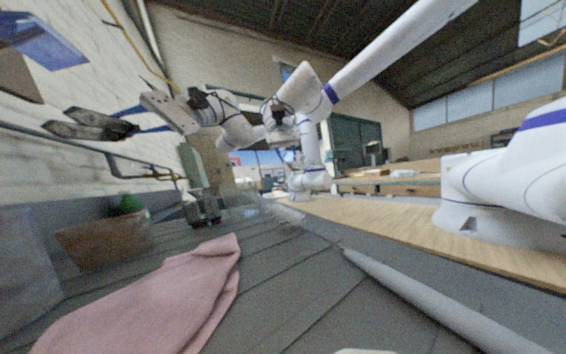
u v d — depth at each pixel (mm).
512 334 59
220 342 79
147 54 1256
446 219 332
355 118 3989
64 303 125
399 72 4352
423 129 6072
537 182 143
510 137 4315
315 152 752
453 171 302
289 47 2872
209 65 2129
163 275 142
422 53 3727
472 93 4757
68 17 492
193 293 103
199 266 152
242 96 2300
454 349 63
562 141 141
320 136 6068
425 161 1255
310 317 85
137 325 87
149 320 88
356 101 4168
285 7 2257
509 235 248
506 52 3648
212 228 289
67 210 280
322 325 82
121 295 123
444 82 4706
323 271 126
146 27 1648
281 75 2765
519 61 3898
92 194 399
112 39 747
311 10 2399
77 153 389
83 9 580
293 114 415
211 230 282
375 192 1172
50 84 371
